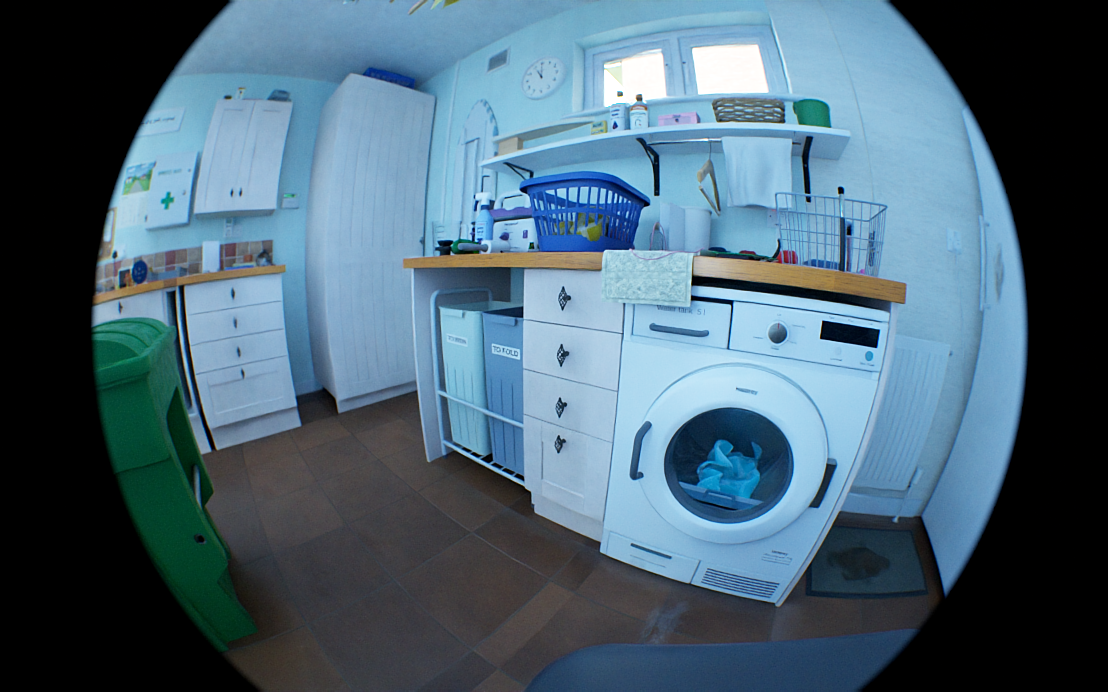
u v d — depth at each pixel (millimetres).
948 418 592
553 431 935
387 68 1643
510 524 1046
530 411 973
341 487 1090
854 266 832
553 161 1365
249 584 457
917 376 667
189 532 263
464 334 1240
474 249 1035
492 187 1652
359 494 1076
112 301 399
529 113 1491
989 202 297
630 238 997
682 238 1008
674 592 726
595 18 1169
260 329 1235
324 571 655
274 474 1030
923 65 337
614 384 803
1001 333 313
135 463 171
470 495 1191
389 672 400
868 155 669
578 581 798
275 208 1426
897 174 640
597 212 802
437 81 1882
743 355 618
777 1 666
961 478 410
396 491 1145
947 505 439
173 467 270
